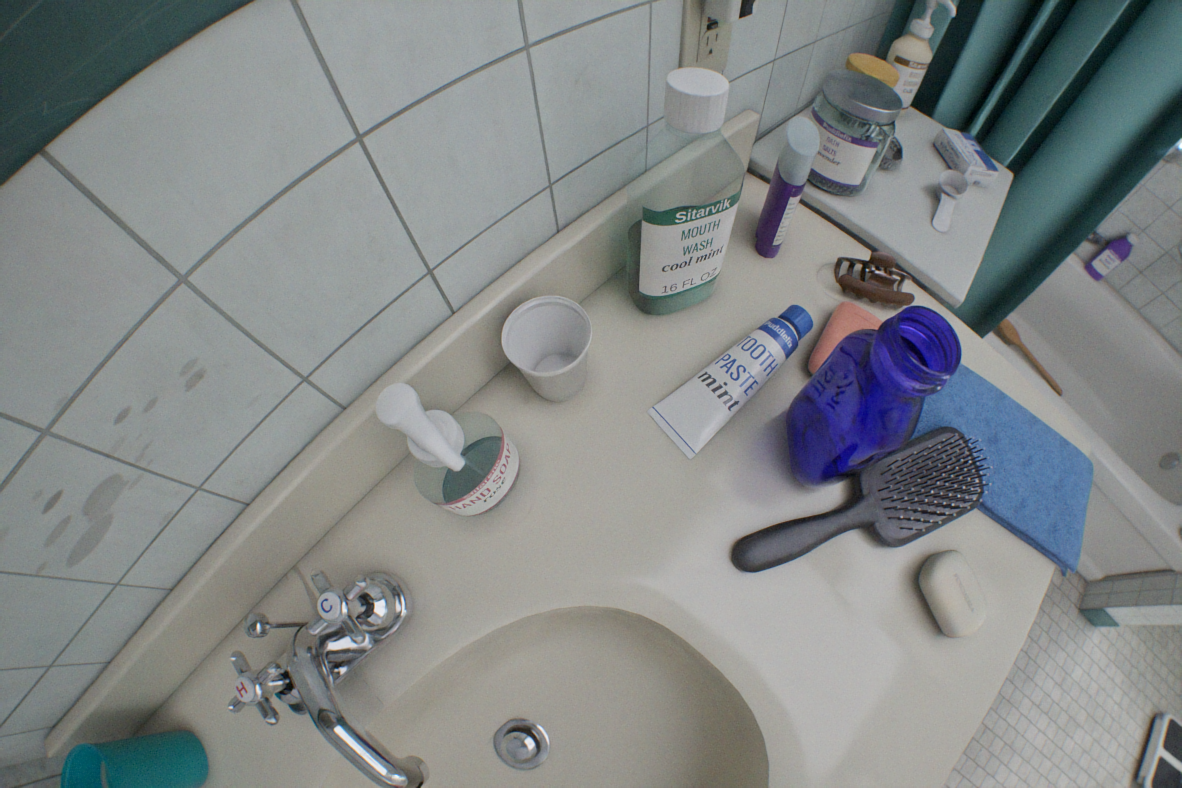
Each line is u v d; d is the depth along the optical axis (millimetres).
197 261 151
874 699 265
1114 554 824
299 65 132
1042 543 289
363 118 172
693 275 365
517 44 201
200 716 259
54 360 113
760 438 359
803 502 335
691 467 351
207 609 254
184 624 239
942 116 533
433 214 247
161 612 224
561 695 400
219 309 174
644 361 392
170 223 130
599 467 354
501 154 253
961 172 459
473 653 347
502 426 371
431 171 224
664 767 360
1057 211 498
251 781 239
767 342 362
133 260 125
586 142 300
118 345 136
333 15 127
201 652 272
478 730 383
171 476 196
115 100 87
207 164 129
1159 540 665
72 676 179
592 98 271
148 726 247
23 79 60
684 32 275
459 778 359
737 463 351
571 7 204
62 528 143
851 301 413
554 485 349
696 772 347
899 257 420
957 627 260
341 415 288
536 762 369
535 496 346
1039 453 325
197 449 204
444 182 237
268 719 208
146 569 207
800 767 249
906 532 301
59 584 151
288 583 316
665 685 394
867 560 312
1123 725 728
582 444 363
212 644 279
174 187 123
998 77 466
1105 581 881
